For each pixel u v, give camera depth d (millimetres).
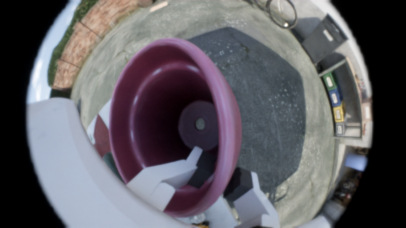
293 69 898
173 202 61
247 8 1058
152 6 1448
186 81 114
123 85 92
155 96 130
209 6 1160
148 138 133
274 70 945
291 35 904
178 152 152
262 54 977
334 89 494
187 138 174
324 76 644
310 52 720
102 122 338
